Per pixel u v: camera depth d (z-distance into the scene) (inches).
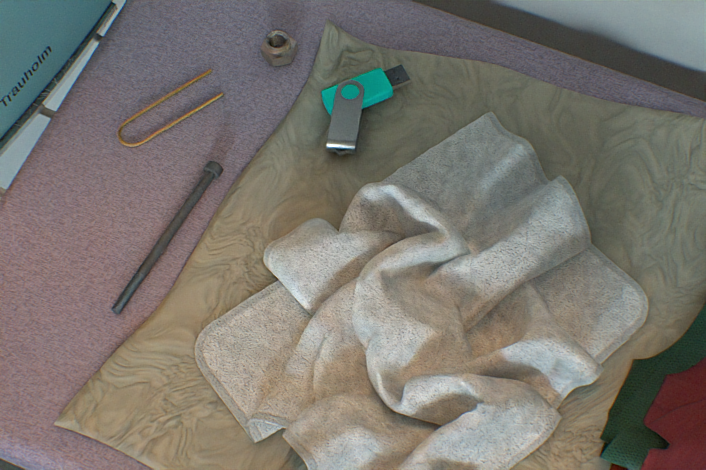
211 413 43.88
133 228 46.33
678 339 43.97
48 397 44.36
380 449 42.34
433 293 44.42
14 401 44.36
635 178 46.10
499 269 43.61
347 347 43.55
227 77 48.22
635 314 44.27
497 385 42.02
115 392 44.25
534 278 44.89
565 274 44.89
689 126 46.65
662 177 46.07
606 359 43.89
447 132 47.02
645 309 44.31
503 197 45.76
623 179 46.11
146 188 46.84
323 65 48.12
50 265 45.99
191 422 43.80
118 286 45.61
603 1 47.30
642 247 45.19
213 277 45.48
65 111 48.04
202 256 45.75
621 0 46.96
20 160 69.38
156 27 49.07
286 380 43.65
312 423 42.30
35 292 45.67
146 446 43.57
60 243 46.26
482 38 48.30
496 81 47.56
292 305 44.95
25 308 45.49
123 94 48.17
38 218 46.63
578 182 46.14
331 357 43.31
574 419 43.25
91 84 48.37
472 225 45.30
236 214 46.27
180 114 47.78
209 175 46.55
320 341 43.72
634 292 44.53
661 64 48.34
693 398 42.73
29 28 47.56
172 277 45.64
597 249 45.12
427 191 46.08
